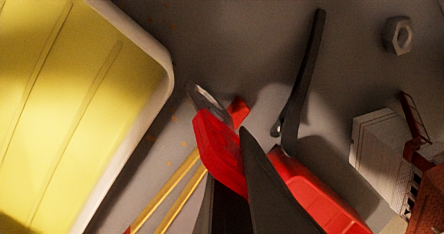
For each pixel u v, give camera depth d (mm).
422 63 271
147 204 251
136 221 249
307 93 248
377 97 271
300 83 222
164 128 227
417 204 180
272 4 210
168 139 232
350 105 265
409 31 233
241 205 139
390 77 266
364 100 268
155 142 230
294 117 229
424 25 253
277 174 136
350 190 314
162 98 168
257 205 99
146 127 172
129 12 187
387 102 277
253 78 230
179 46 205
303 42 228
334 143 278
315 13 219
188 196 240
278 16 215
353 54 244
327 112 261
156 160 236
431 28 257
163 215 260
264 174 107
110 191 237
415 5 241
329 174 293
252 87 232
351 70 250
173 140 233
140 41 152
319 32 216
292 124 230
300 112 229
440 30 261
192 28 203
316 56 220
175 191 253
